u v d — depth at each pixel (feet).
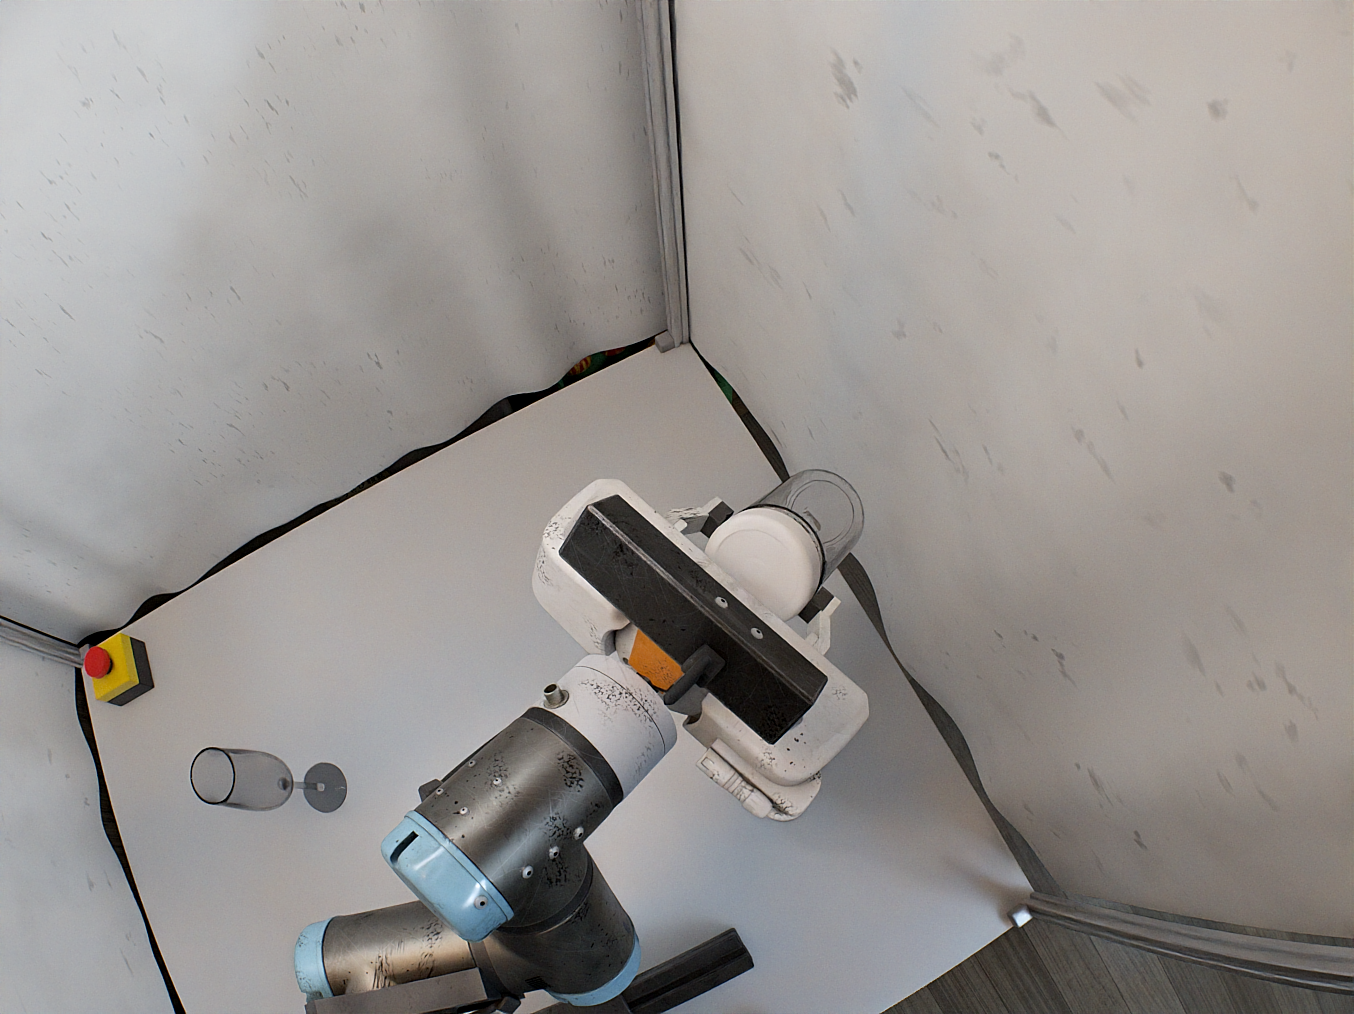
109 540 2.215
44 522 1.942
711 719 1.163
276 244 1.756
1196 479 0.919
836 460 2.267
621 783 1.038
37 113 1.033
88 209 1.304
